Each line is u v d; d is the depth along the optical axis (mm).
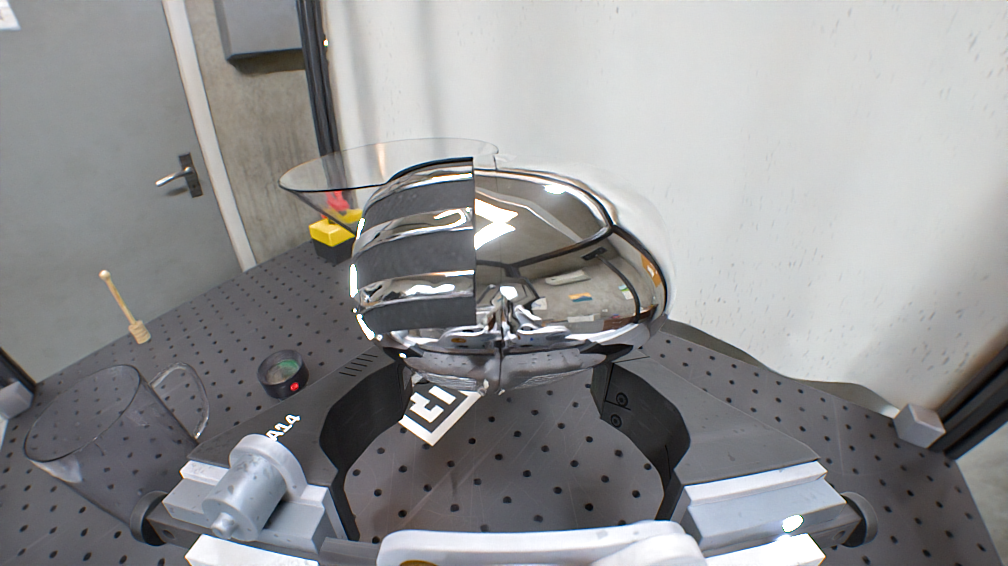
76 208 658
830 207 217
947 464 183
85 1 513
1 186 502
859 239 208
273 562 52
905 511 163
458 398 301
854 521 52
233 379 313
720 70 235
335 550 57
